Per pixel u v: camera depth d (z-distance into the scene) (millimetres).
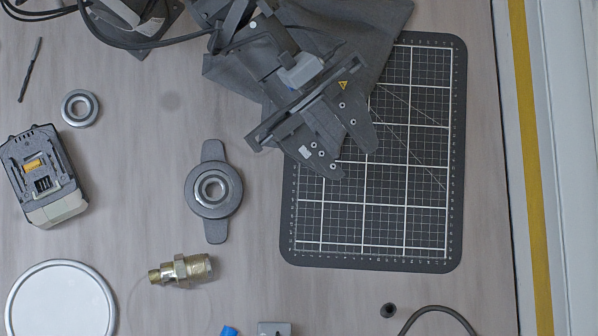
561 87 1058
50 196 1369
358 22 1452
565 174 1044
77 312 1395
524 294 1386
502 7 1429
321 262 1416
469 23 1475
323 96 1240
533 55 1105
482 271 1419
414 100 1453
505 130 1454
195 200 1408
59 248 1418
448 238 1423
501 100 1469
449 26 1474
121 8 1312
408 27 1473
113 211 1427
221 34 1210
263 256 1419
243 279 1414
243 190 1416
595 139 1050
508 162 1446
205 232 1414
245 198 1432
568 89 1058
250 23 1200
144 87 1455
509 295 1414
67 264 1404
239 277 1414
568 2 1073
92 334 1391
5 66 1458
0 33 1466
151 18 1393
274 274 1415
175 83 1456
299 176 1434
